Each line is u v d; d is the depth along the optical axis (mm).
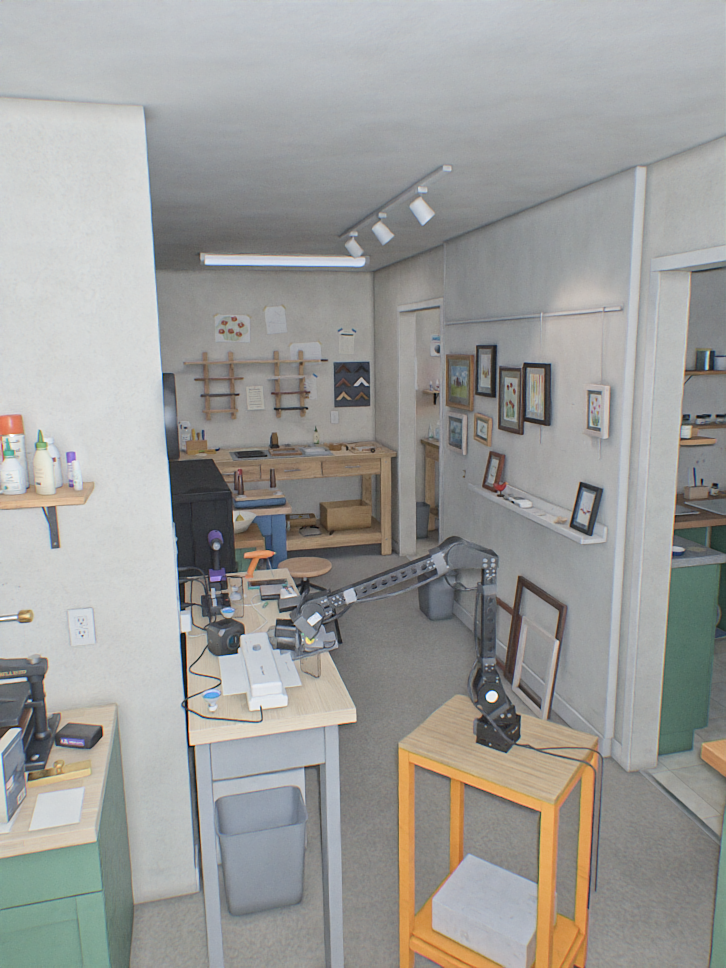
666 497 2816
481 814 2763
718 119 2112
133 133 1930
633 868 2469
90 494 2074
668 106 1988
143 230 1980
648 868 2468
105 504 2089
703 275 4176
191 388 6205
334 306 6381
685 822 2700
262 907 2301
